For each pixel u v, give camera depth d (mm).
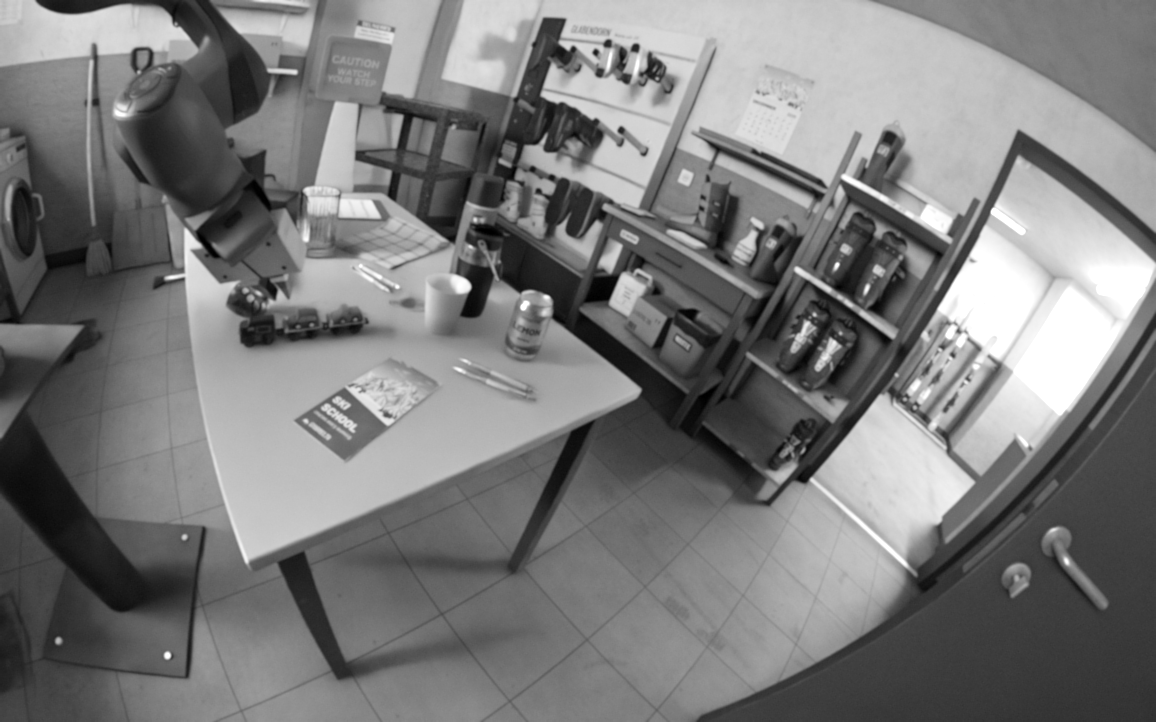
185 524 852
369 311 712
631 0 2017
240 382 473
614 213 1979
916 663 467
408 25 2228
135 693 470
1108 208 670
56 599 485
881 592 1495
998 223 2617
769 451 1942
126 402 1033
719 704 960
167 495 892
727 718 798
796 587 1418
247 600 800
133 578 619
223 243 301
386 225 1038
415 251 976
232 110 291
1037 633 304
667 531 1497
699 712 930
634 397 794
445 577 1091
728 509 1697
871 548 1747
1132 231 606
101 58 926
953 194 1216
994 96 913
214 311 561
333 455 448
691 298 2356
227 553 867
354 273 807
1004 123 926
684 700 956
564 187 2190
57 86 814
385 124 2681
